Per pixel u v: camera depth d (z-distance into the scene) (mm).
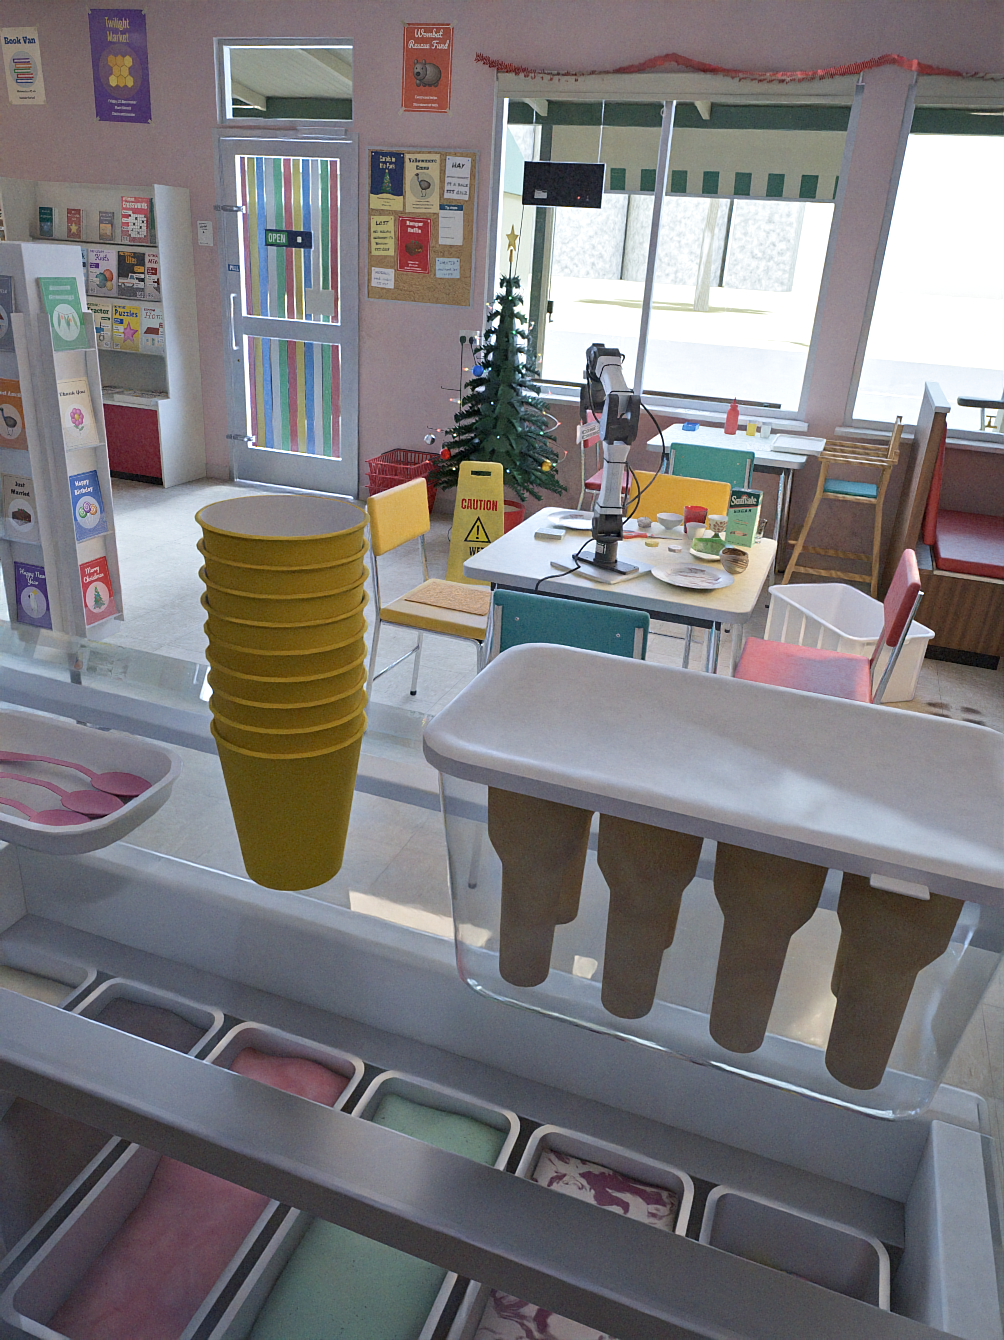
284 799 496
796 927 399
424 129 5395
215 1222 908
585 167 5188
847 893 390
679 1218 896
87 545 2732
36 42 6011
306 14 5395
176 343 6165
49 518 2608
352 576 471
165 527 5490
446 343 5788
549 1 4957
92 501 2696
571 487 5837
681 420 5473
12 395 2491
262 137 5729
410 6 5194
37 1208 919
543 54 5054
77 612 2725
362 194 5645
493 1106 1001
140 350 6246
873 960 388
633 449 5626
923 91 4517
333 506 506
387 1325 823
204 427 6586
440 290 5675
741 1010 424
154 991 1123
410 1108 1018
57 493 2591
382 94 5406
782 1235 919
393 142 5478
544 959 462
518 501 5988
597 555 2724
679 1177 937
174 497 6122
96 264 6249
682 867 408
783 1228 917
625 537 3056
